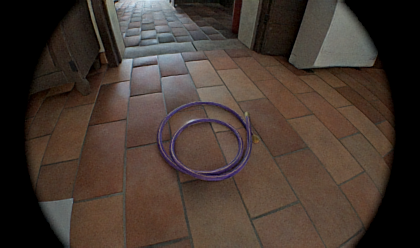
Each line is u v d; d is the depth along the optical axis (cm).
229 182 46.6
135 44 118.1
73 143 53.3
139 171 47.6
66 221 35.9
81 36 63.4
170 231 37.2
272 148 55.6
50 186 41.7
